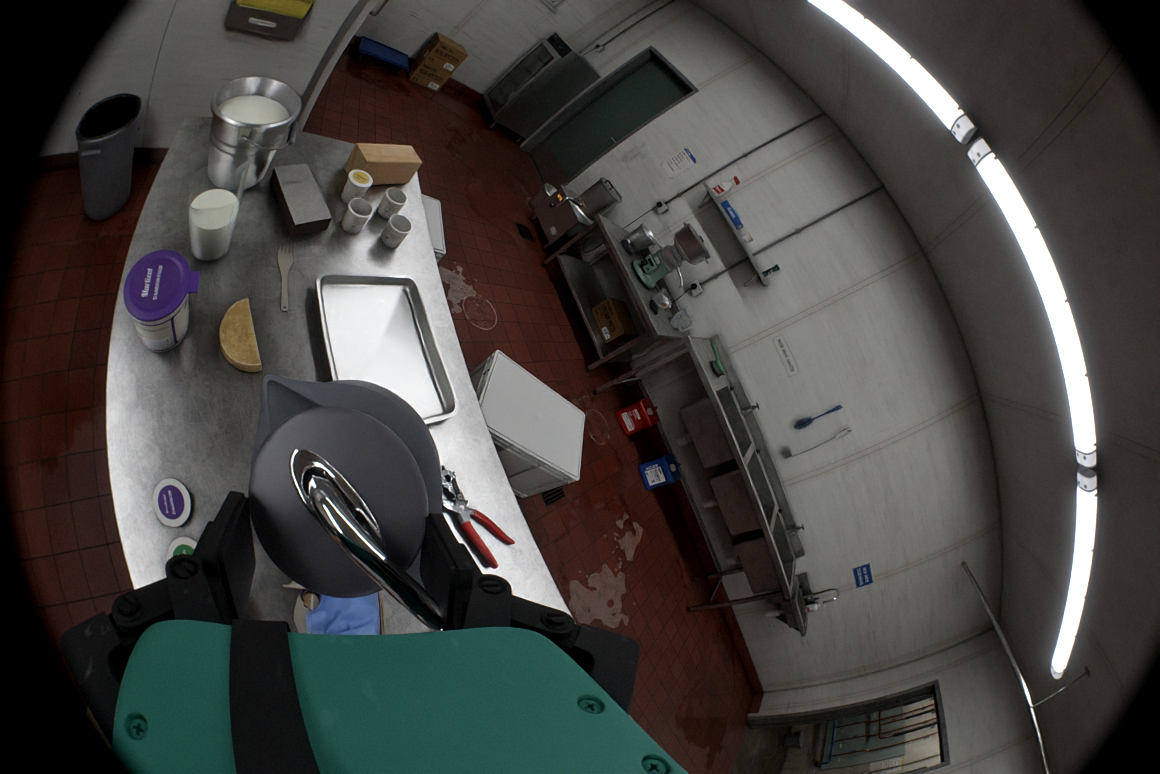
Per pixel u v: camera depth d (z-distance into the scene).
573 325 3.020
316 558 0.089
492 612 0.080
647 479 2.853
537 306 2.703
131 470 0.161
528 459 1.519
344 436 0.104
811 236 2.372
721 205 2.512
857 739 2.335
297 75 0.742
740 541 2.384
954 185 1.087
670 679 2.026
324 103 1.472
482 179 2.795
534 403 1.611
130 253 0.176
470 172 2.682
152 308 0.190
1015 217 0.664
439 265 2.009
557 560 1.829
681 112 2.740
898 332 2.103
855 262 2.218
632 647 0.088
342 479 0.100
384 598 0.445
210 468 0.289
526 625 0.086
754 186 2.541
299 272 0.517
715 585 2.768
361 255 0.661
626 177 3.122
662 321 2.707
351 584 0.095
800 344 2.531
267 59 0.553
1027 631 0.870
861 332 2.265
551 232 3.033
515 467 1.586
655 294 2.874
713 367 2.536
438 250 1.472
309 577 0.085
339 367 0.546
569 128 3.563
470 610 0.078
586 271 3.209
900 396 2.136
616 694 0.067
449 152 2.535
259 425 0.110
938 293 1.876
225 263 0.373
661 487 3.079
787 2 1.187
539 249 3.094
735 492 2.340
